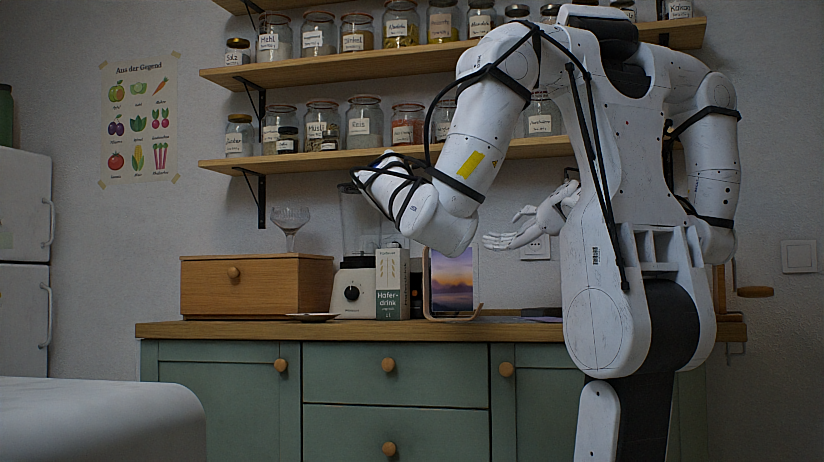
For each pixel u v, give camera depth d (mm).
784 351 1962
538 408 1716
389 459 1800
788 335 1962
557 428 1701
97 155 2620
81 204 2624
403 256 2037
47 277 2594
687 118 1423
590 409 1264
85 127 2643
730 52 2055
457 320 1839
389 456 1801
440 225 1143
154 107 2567
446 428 1767
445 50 2073
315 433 1858
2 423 618
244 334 1909
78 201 2629
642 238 1260
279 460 1887
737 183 1385
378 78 2342
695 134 1405
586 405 1273
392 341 1828
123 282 2551
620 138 1259
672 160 2074
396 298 2010
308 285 2132
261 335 1895
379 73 2286
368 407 1825
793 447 1938
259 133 2441
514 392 1728
